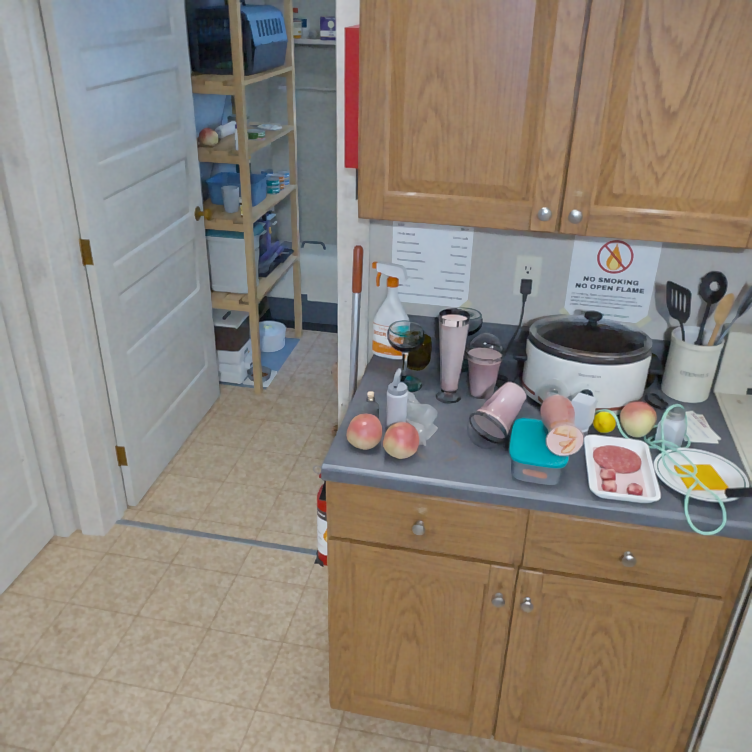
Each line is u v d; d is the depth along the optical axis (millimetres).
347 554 1714
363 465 1599
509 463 1617
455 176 1561
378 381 1936
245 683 2176
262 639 2322
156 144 2725
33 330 2377
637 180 1491
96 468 2625
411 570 1697
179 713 2083
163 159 2792
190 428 3319
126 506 2875
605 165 1496
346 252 2018
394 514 1631
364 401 1843
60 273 2287
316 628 2366
